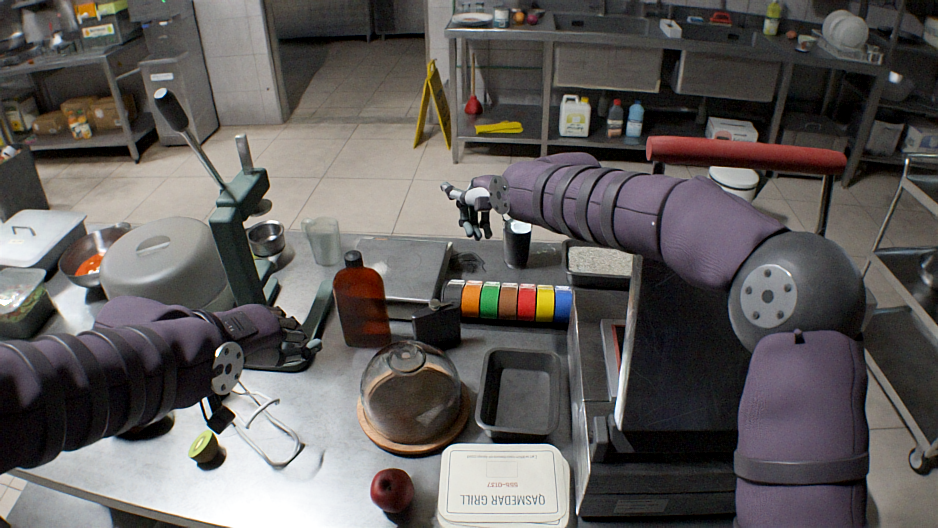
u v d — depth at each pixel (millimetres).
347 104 4512
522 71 3807
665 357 620
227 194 857
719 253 372
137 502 753
